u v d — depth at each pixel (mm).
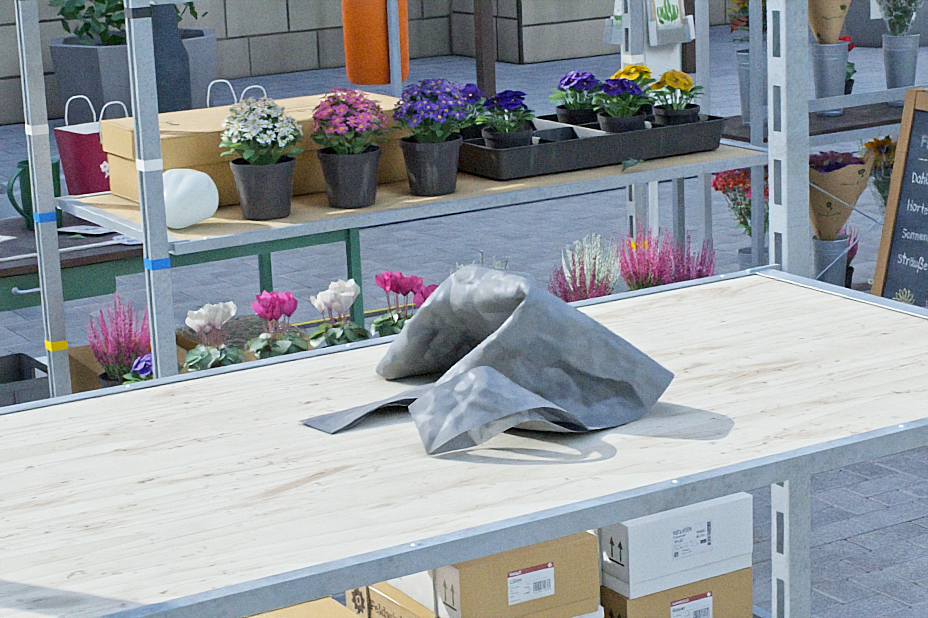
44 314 3831
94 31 13127
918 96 6319
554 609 3915
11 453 1726
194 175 3449
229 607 1387
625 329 2044
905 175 6354
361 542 1480
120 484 1633
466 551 1478
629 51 4377
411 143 3650
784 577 2354
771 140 2252
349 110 3541
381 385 1883
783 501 2334
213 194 3487
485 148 3781
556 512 1518
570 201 9971
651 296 2175
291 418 1792
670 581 4058
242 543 1489
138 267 5316
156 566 1450
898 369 1862
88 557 1473
